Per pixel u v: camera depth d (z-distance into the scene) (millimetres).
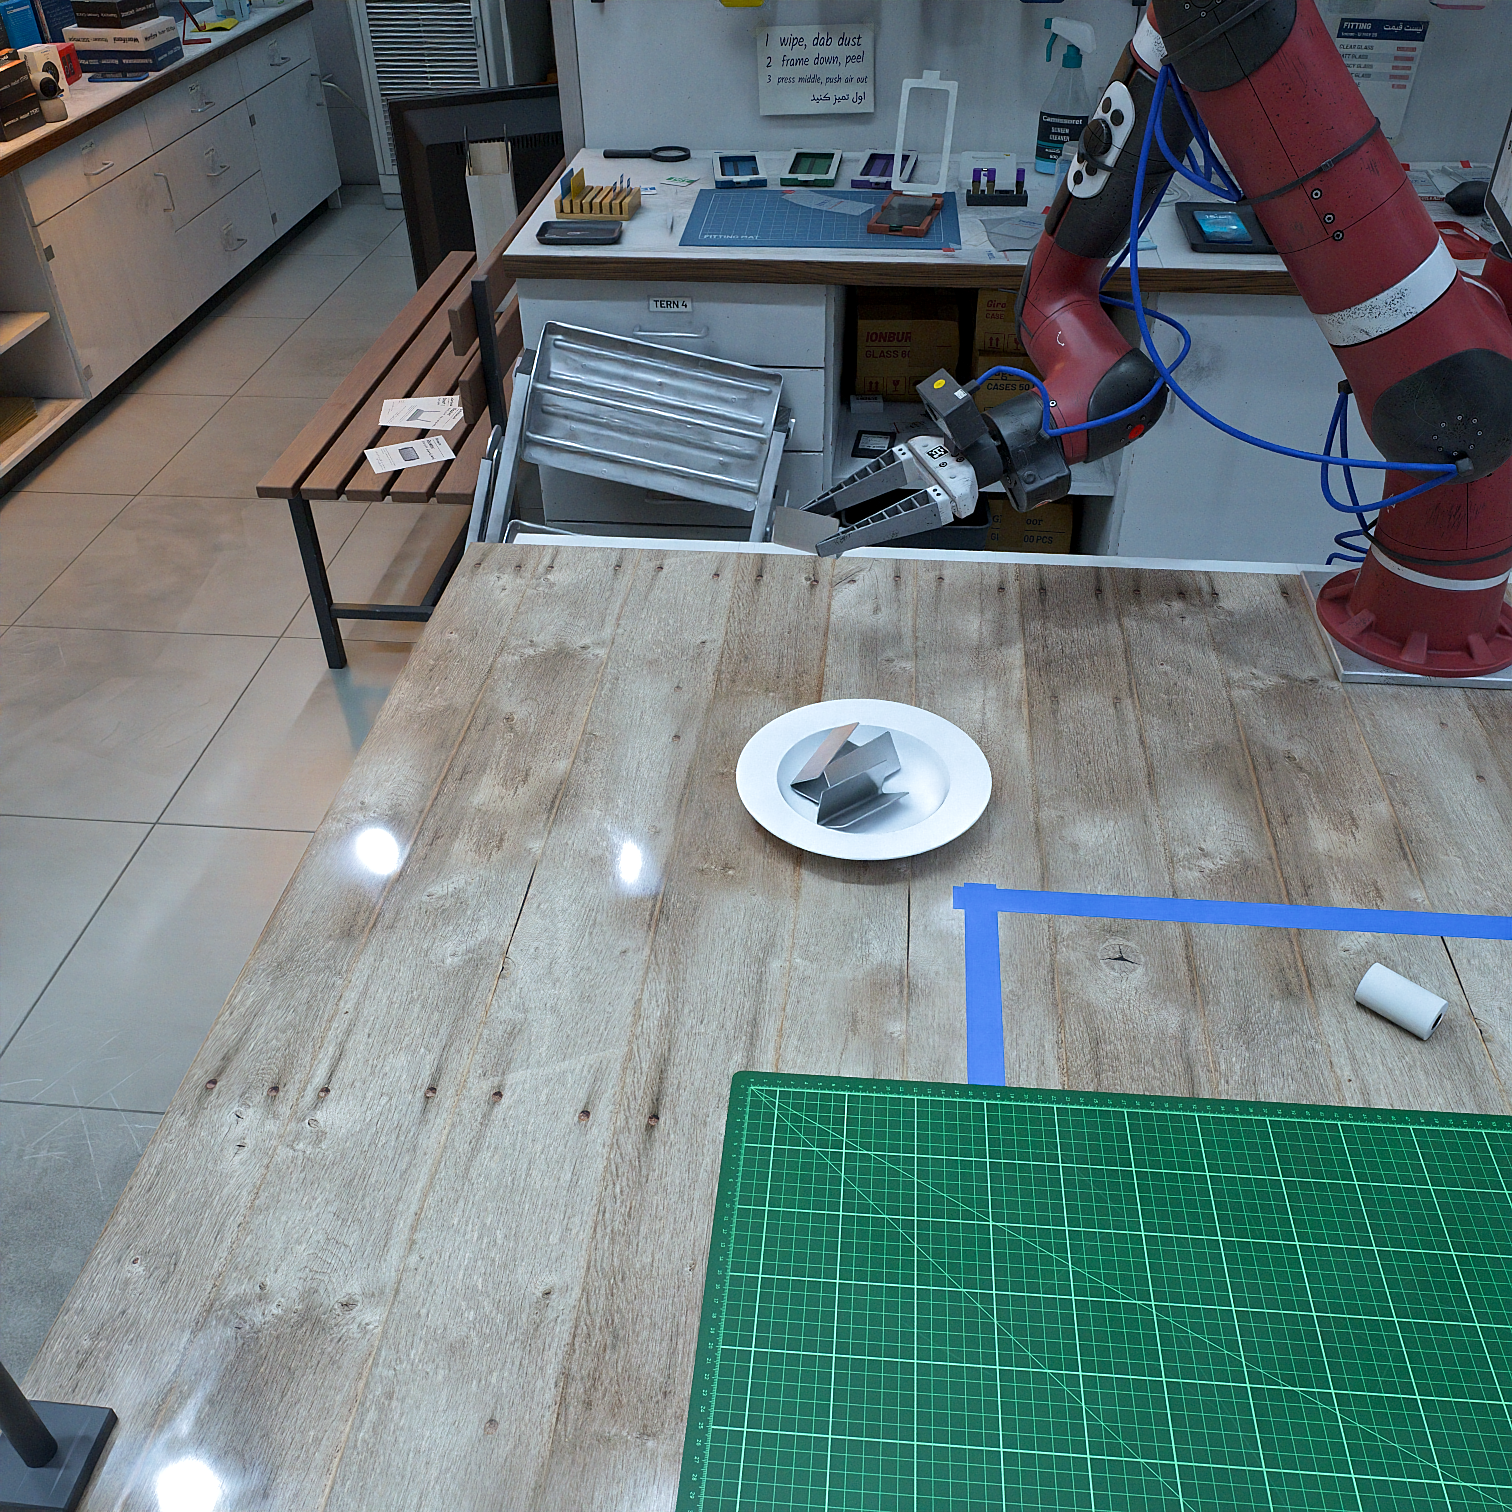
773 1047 1042
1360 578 1457
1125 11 2399
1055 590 1559
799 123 2561
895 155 2284
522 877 1194
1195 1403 820
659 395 2229
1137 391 1323
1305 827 1234
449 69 4917
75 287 3565
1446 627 1395
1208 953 1114
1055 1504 775
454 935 1139
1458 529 1339
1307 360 2137
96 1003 2092
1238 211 2248
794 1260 898
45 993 2109
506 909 1163
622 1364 847
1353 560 1587
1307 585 1538
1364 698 1389
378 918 1156
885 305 2583
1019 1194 935
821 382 2233
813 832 1185
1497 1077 1012
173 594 3035
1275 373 2155
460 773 1308
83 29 3862
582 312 2197
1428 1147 961
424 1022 1065
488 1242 914
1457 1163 950
